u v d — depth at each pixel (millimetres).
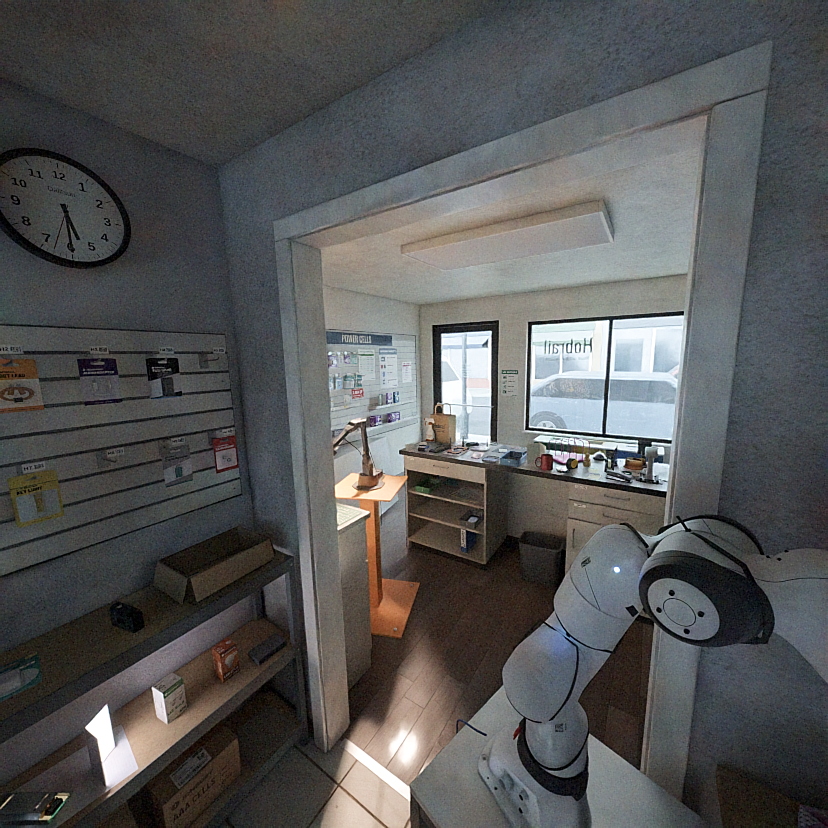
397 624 2267
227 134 1179
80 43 834
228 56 877
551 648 610
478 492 3007
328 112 1055
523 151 766
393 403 4433
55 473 985
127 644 1015
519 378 4438
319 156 1098
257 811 1350
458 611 2389
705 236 625
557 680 572
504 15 762
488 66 795
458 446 3102
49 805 956
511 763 707
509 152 782
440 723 1661
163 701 1160
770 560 412
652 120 642
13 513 986
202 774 1240
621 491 2160
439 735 1609
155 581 1240
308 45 851
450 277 3366
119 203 1108
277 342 1340
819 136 549
